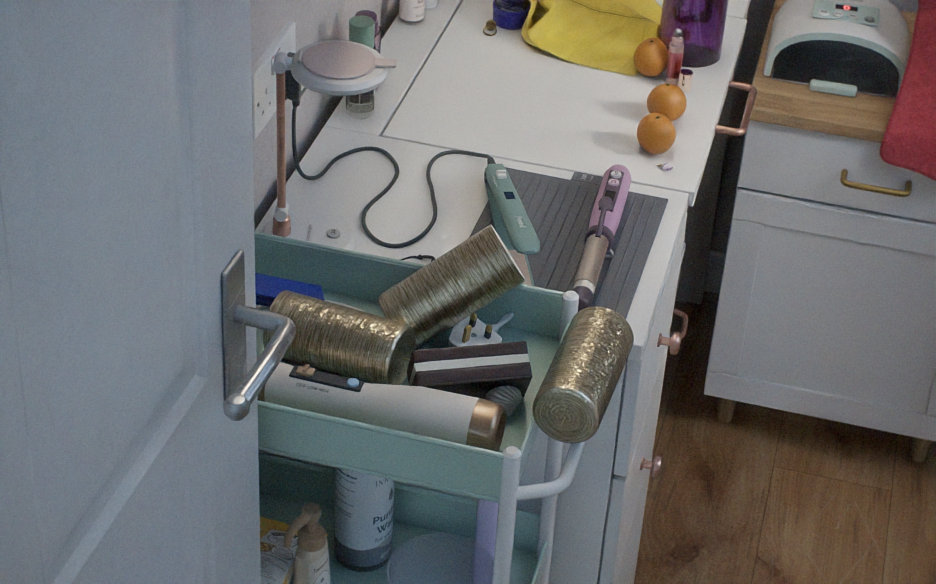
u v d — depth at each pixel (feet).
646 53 8.054
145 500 4.842
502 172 7.103
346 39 7.980
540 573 6.943
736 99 10.373
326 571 6.580
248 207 5.172
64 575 4.439
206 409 5.175
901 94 8.706
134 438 4.688
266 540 6.648
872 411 9.610
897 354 9.394
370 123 7.679
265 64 6.835
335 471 6.734
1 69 3.601
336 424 5.746
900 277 9.137
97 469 4.480
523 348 6.067
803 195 9.021
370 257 6.483
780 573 9.165
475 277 6.186
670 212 7.240
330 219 6.957
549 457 6.741
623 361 6.085
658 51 8.054
